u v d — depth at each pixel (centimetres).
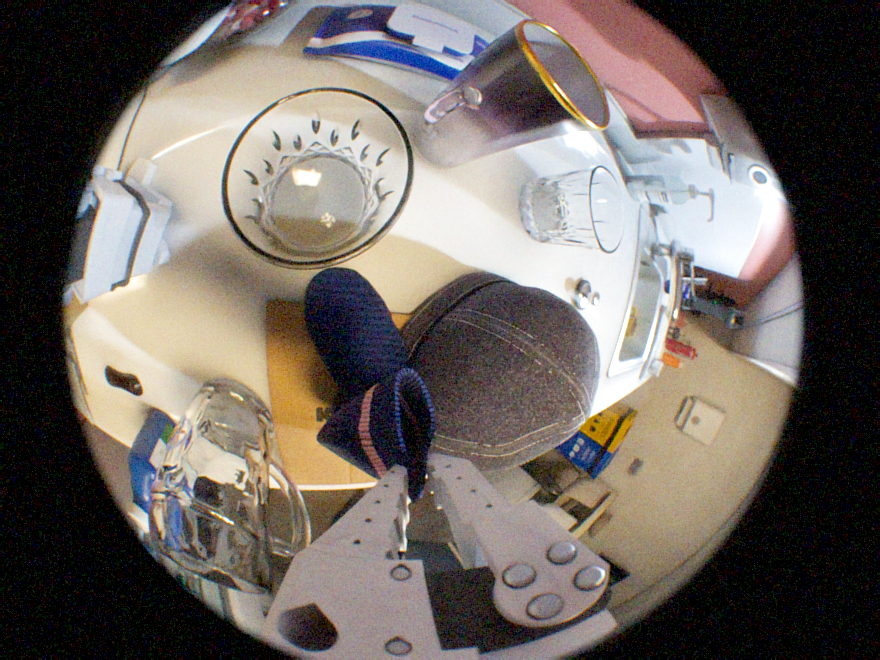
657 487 97.2
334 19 7.3
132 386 8.0
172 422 11.3
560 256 27.4
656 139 19.7
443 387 14.8
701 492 51.7
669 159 21.9
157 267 9.4
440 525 64.4
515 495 82.1
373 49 10.1
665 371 126.4
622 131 23.7
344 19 7.5
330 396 18.8
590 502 109.0
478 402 13.5
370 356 18.6
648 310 64.8
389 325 19.0
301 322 16.4
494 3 8.0
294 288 16.0
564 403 12.4
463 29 10.1
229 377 14.7
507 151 20.4
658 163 25.4
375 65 12.5
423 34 9.5
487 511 5.2
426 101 15.7
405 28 8.7
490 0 7.6
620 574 65.4
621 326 43.6
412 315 20.3
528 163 21.9
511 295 17.2
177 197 9.0
